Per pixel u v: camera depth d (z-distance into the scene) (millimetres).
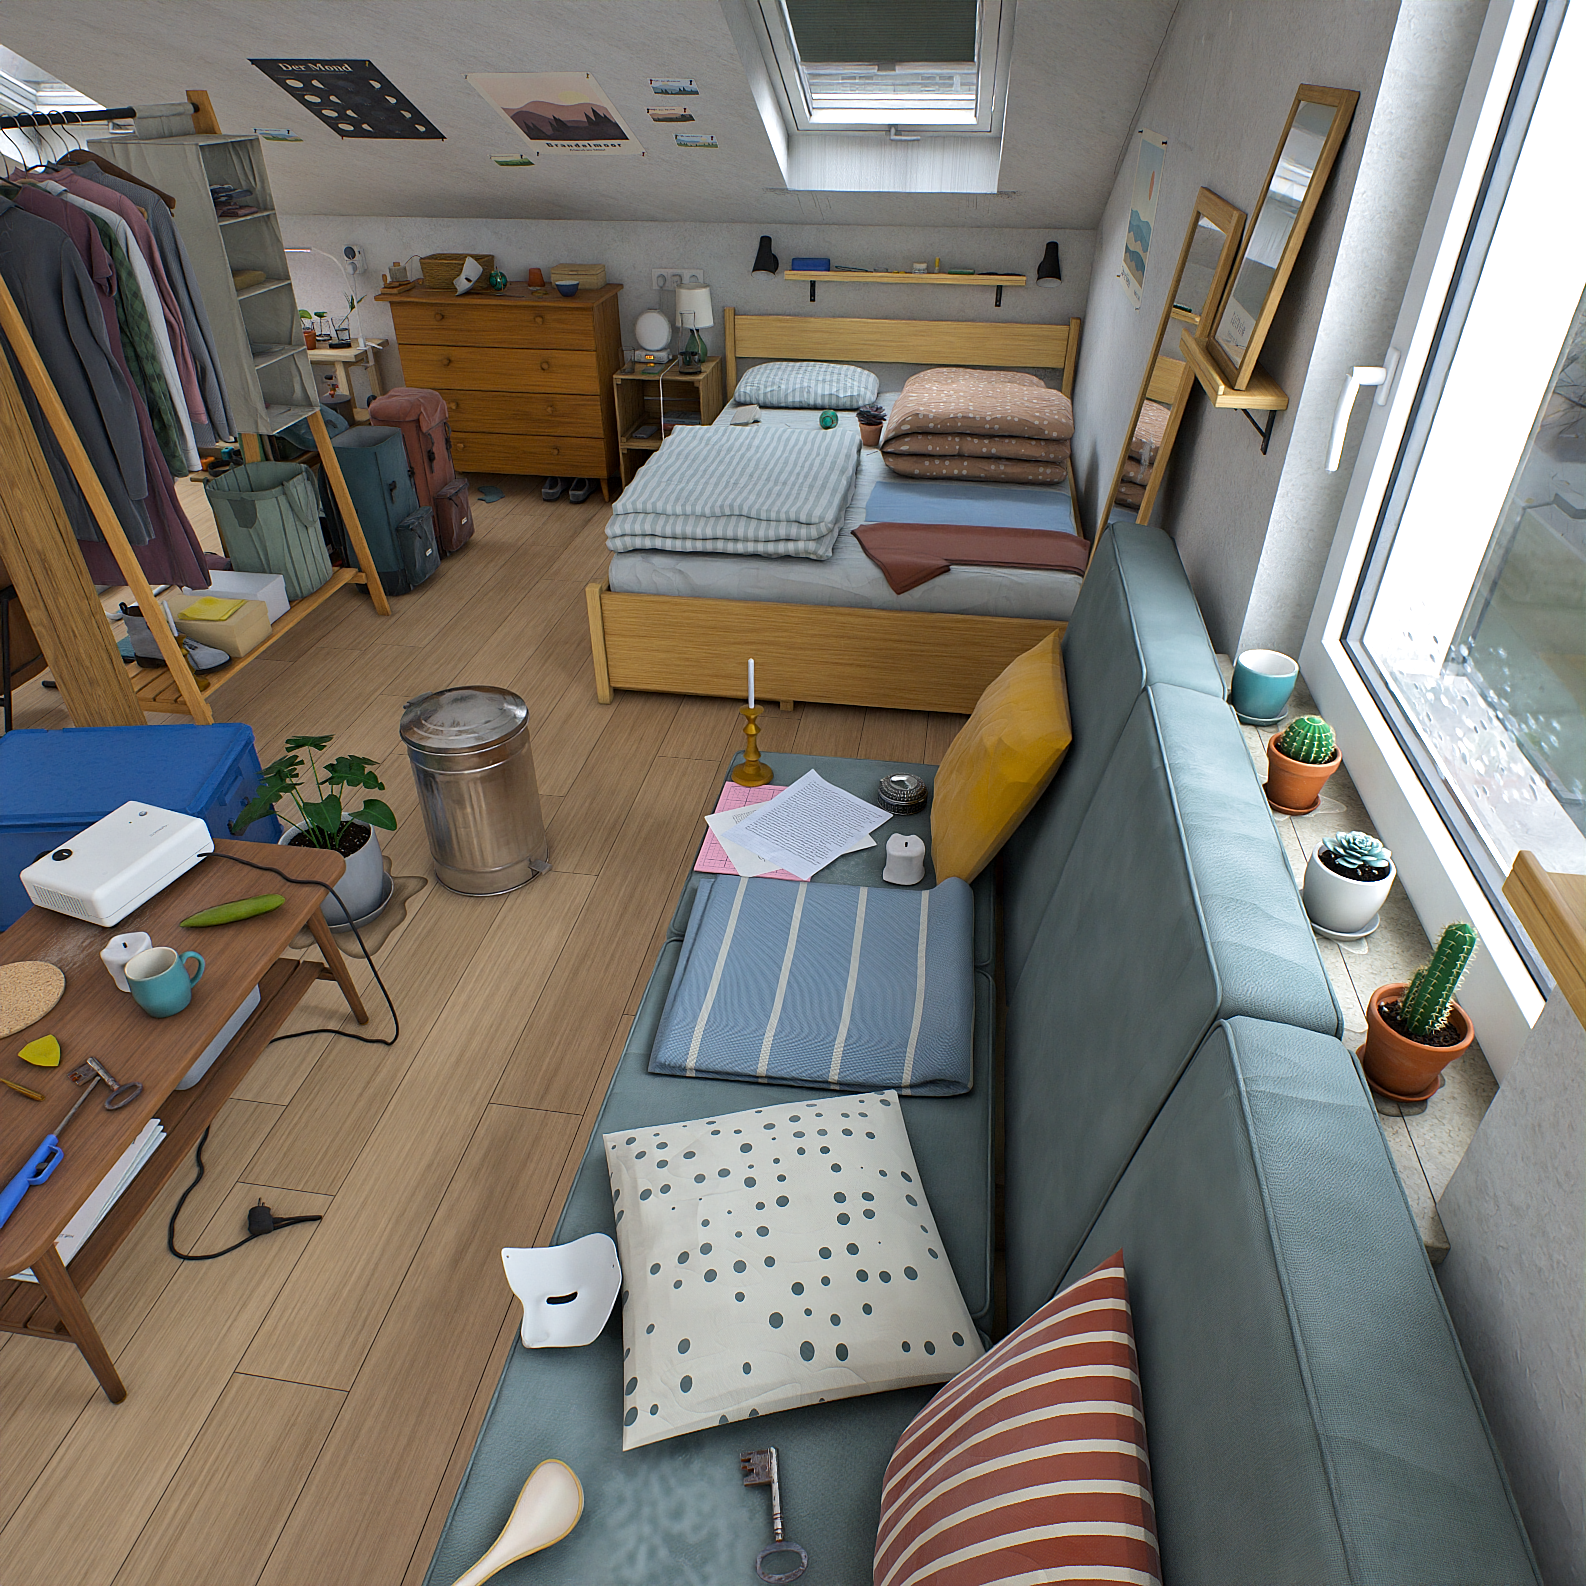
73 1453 1610
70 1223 1717
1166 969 1131
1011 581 3077
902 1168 1412
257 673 3612
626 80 3363
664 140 3781
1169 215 2679
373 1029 2303
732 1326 1216
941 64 3499
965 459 3683
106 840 2000
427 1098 2152
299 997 2150
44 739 2662
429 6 3010
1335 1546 644
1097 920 1417
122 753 2608
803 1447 1213
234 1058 2016
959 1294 1298
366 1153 2045
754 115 3544
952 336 4611
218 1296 1812
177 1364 1719
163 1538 1518
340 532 4024
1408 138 1313
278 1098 2153
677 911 1980
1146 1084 1114
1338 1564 636
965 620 3097
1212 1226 884
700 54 3174
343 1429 1637
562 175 4156
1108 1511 830
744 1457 1193
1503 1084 834
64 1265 1659
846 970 1793
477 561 4393
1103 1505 834
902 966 1799
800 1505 1166
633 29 3060
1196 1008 1039
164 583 3047
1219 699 1486
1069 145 3611
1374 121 1309
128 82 3606
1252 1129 883
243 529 3499
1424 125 1303
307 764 3154
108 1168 1541
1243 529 1731
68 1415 1655
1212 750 1362
